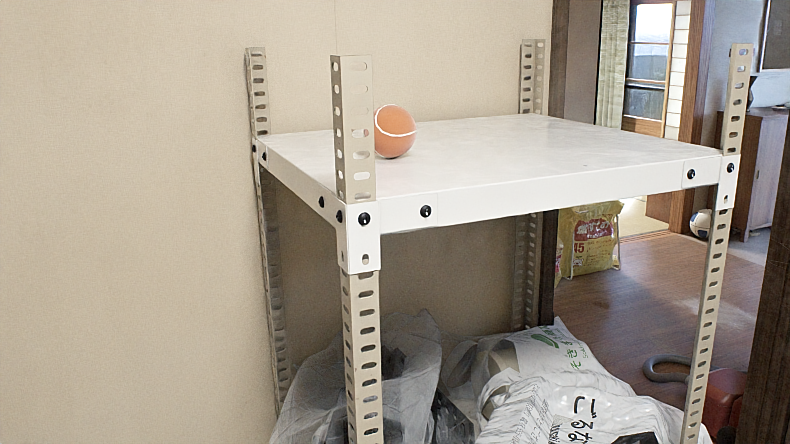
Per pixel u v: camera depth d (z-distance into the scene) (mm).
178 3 940
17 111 893
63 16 885
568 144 889
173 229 1025
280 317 1140
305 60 1037
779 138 4517
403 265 1213
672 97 6525
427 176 715
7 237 930
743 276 4057
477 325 1322
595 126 1043
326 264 1149
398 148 791
